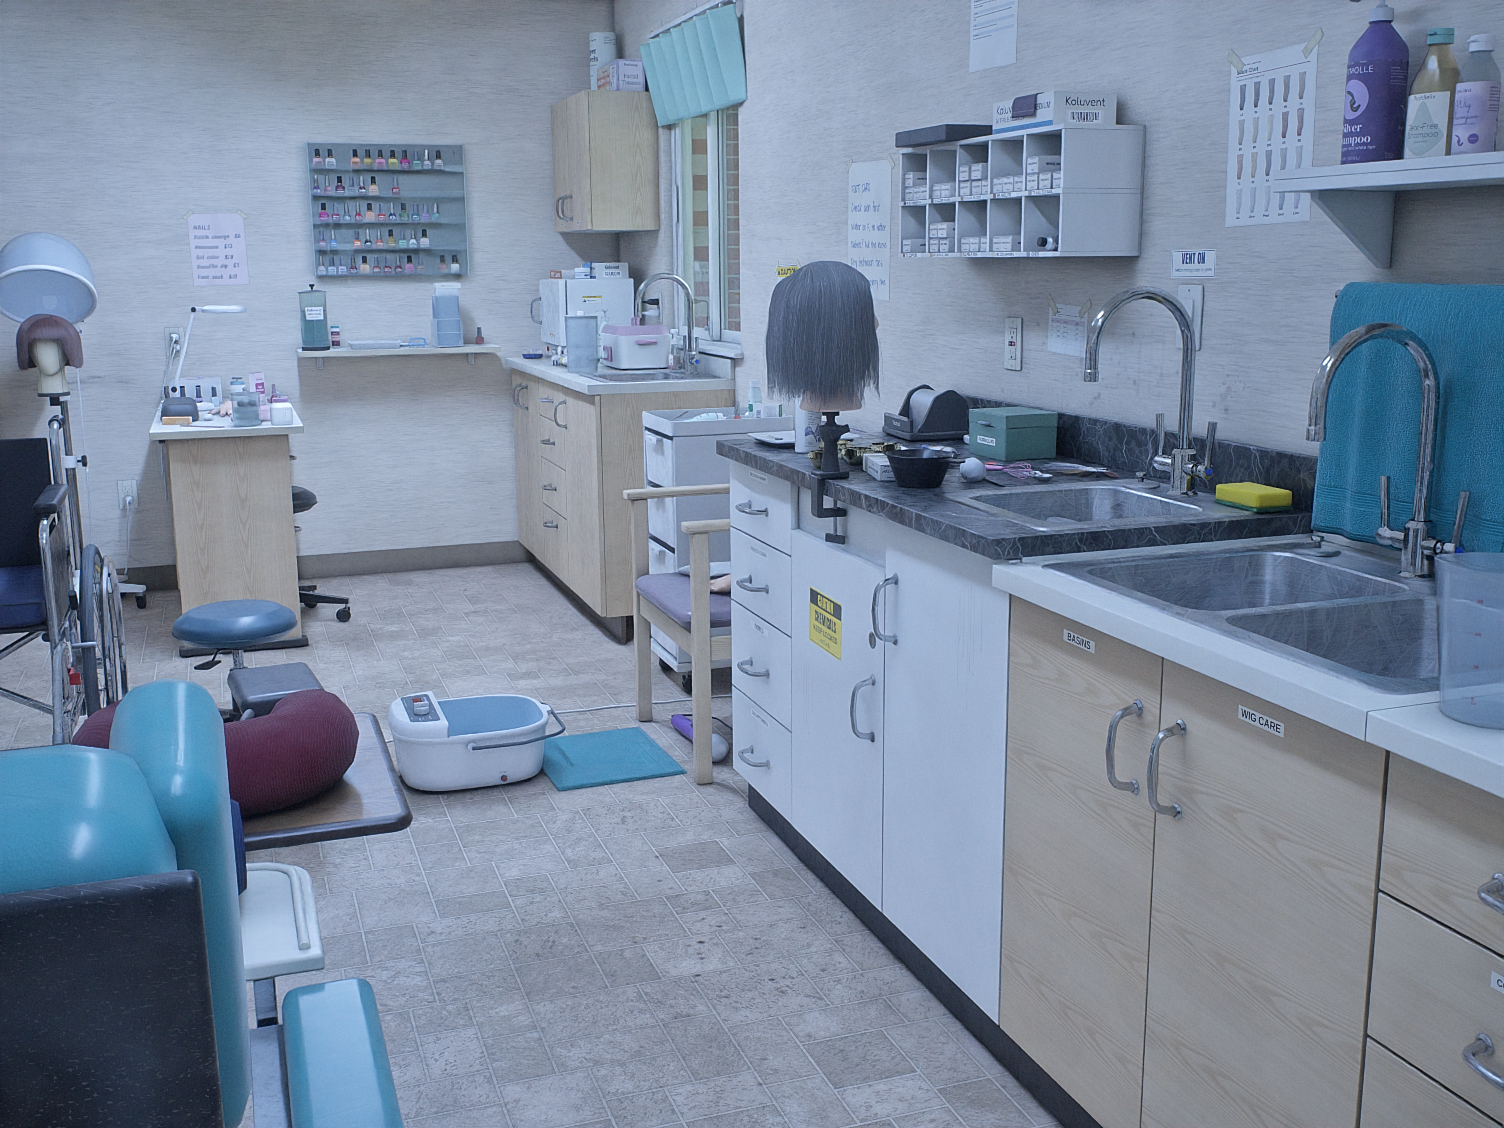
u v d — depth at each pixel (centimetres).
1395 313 212.7
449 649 512.1
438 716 373.8
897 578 261.8
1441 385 206.4
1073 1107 225.8
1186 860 186.8
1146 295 247.5
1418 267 218.5
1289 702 161.4
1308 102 237.6
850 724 287.8
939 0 352.4
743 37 480.1
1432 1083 149.9
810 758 309.8
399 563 639.3
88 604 359.0
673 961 283.9
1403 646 199.7
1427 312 207.0
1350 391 222.6
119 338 586.6
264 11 582.2
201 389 578.3
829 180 422.6
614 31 626.9
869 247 400.1
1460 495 200.9
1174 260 273.7
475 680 474.2
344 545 630.5
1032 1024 227.8
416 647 515.2
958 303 354.7
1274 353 249.8
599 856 334.0
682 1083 242.0
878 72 386.9
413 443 632.3
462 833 348.1
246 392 498.6
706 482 444.9
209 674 483.7
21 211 567.0
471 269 627.0
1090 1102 213.3
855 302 271.2
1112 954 204.8
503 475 647.7
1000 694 229.6
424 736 367.2
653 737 416.4
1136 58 280.2
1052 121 279.8
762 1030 258.3
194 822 55.3
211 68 579.7
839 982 275.2
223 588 505.4
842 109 410.3
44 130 564.5
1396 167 199.6
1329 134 233.7
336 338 607.4
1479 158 186.5
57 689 328.7
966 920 246.6
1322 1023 164.9
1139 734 194.6
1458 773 139.6
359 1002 122.9
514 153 624.0
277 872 145.5
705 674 373.4
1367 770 155.3
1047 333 317.7
